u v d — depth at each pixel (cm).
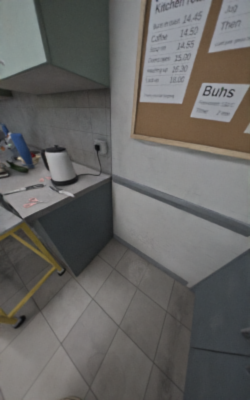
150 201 80.5
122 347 74.1
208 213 59.2
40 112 101.0
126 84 52.4
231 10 28.0
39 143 132.8
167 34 36.8
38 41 32.3
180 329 83.1
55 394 58.4
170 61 39.8
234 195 50.3
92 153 88.8
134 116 56.0
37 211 51.0
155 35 38.4
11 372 62.2
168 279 110.3
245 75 32.5
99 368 66.6
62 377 62.9
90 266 114.0
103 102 62.6
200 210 60.9
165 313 89.8
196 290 90.7
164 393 61.5
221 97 37.4
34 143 140.8
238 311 47.6
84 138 85.5
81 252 95.8
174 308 92.8
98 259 120.4
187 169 56.2
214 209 58.3
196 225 68.9
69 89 68.0
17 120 136.6
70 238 77.2
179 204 66.3
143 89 48.9
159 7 34.5
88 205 79.9
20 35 34.7
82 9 35.6
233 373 38.2
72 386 60.9
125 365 68.3
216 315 58.5
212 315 61.2
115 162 80.9
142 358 71.0
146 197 80.7
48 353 69.2
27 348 69.8
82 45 40.1
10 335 73.3
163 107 48.3
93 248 111.4
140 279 108.3
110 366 67.6
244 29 28.5
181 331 82.2
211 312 63.1
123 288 101.3
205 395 43.7
